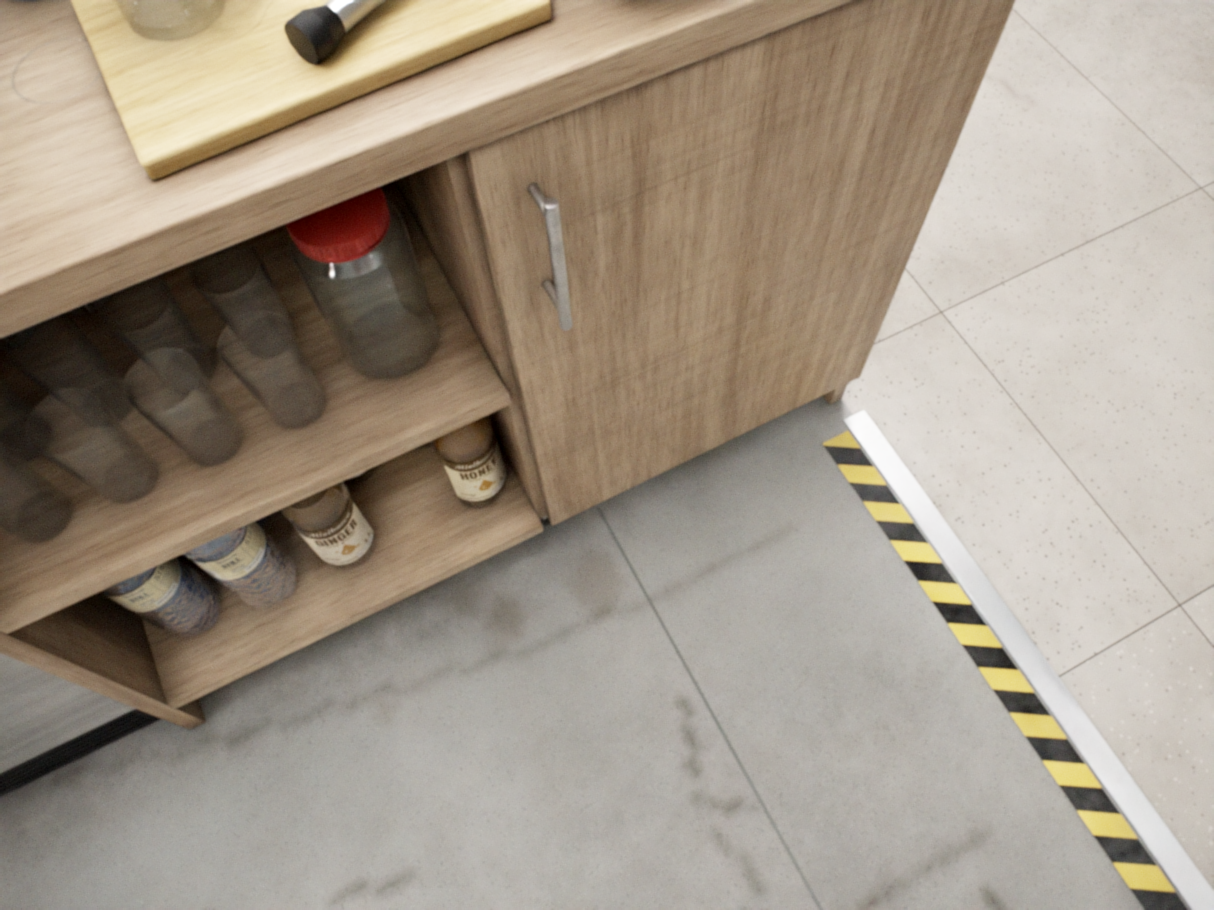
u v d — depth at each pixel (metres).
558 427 1.108
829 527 1.450
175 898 1.239
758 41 0.732
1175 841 1.234
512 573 1.430
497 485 1.309
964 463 1.492
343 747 1.322
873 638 1.371
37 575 0.913
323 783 1.301
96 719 1.205
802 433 1.523
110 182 0.611
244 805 1.290
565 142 0.723
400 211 1.105
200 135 0.603
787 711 1.328
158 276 1.072
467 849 1.258
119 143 0.626
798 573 1.418
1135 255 1.664
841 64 0.803
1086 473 1.478
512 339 0.911
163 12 0.657
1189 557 1.412
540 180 0.745
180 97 0.619
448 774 1.302
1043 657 1.348
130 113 0.614
